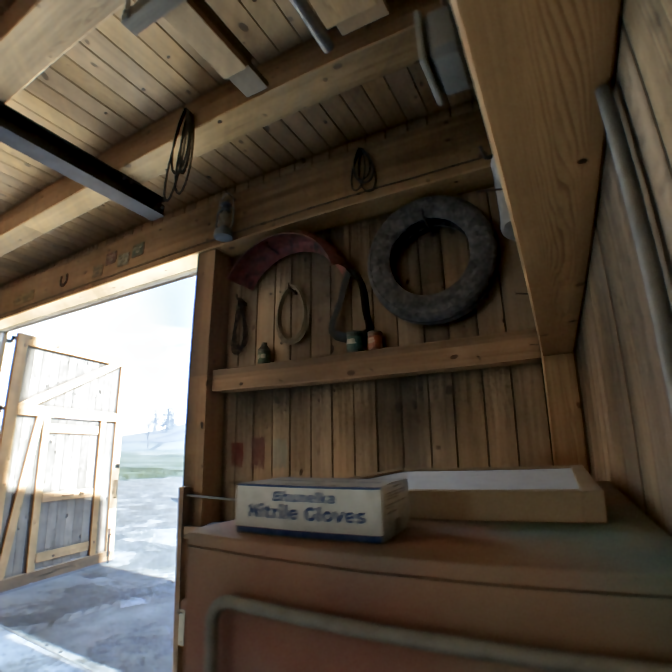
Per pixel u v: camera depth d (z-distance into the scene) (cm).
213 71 217.5
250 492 55.4
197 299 287.4
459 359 199.4
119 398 642.8
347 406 236.6
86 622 377.1
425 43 42.2
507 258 212.6
